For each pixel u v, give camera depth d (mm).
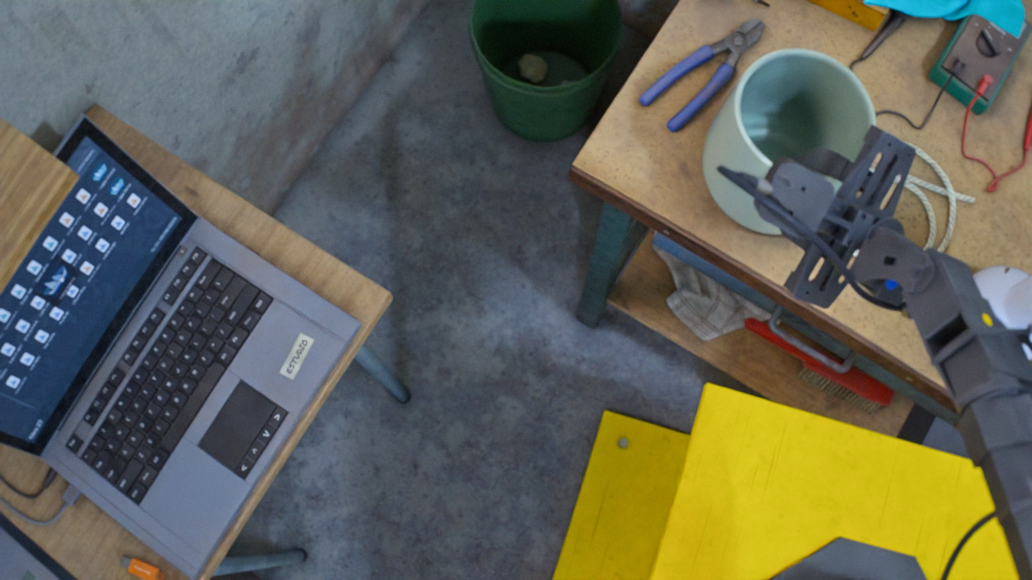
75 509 947
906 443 877
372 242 1780
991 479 505
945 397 877
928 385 877
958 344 551
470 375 1710
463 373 1711
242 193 1628
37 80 973
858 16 967
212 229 1014
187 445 950
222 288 995
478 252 1772
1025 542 466
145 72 1166
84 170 836
